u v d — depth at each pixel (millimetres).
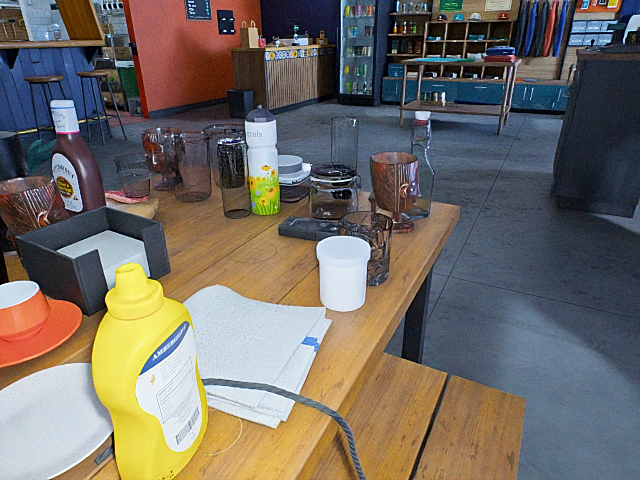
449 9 6721
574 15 6044
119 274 312
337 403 447
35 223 667
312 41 7959
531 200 3104
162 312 328
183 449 372
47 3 6974
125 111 7035
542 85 6177
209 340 510
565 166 2847
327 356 512
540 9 6195
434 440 756
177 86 6739
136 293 317
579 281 2089
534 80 6266
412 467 710
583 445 1261
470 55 6526
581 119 2703
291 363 477
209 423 425
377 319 578
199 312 547
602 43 6002
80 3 4848
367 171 3806
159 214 928
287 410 427
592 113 2665
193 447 386
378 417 802
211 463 386
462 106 5502
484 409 817
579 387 1467
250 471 378
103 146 4790
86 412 431
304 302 616
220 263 725
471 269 2207
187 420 375
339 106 7274
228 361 475
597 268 2202
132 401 315
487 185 3420
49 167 4036
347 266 558
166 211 943
